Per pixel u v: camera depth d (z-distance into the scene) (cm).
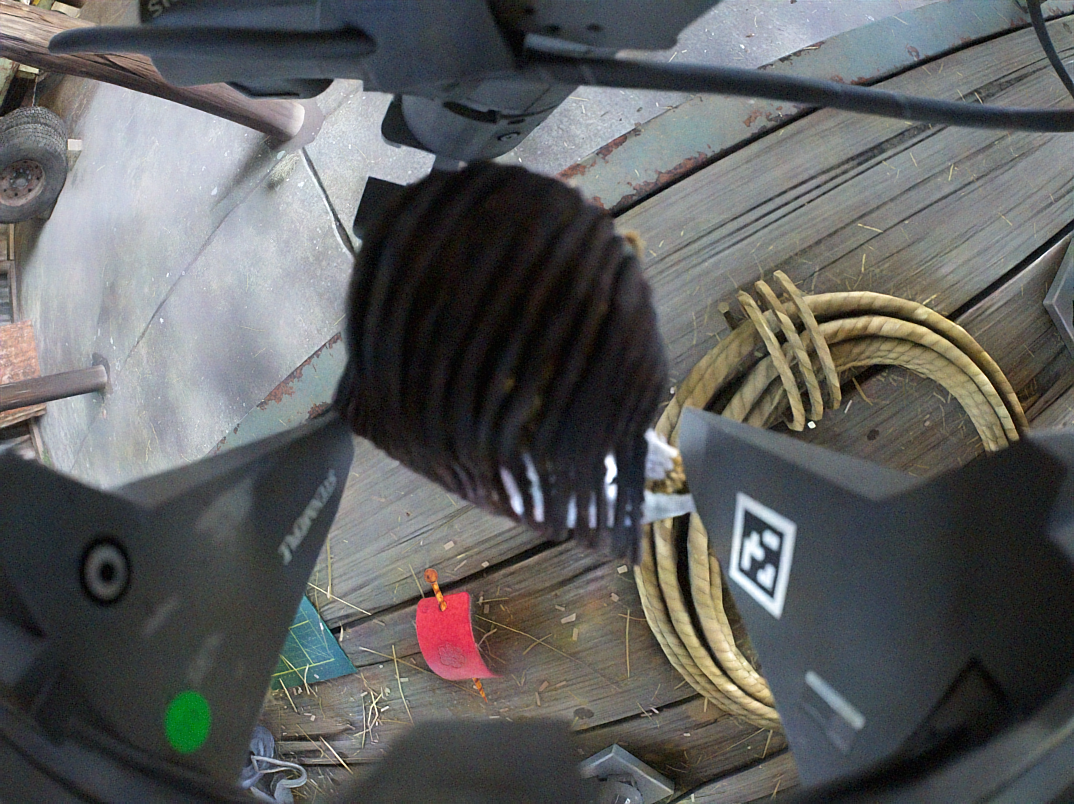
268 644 6.4
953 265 25.3
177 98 88.6
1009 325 24.2
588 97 113.6
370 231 5.5
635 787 35.0
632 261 5.6
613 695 36.8
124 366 181.8
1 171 135.1
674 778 36.7
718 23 99.8
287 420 41.4
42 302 214.5
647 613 33.0
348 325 5.5
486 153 16.5
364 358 5.9
